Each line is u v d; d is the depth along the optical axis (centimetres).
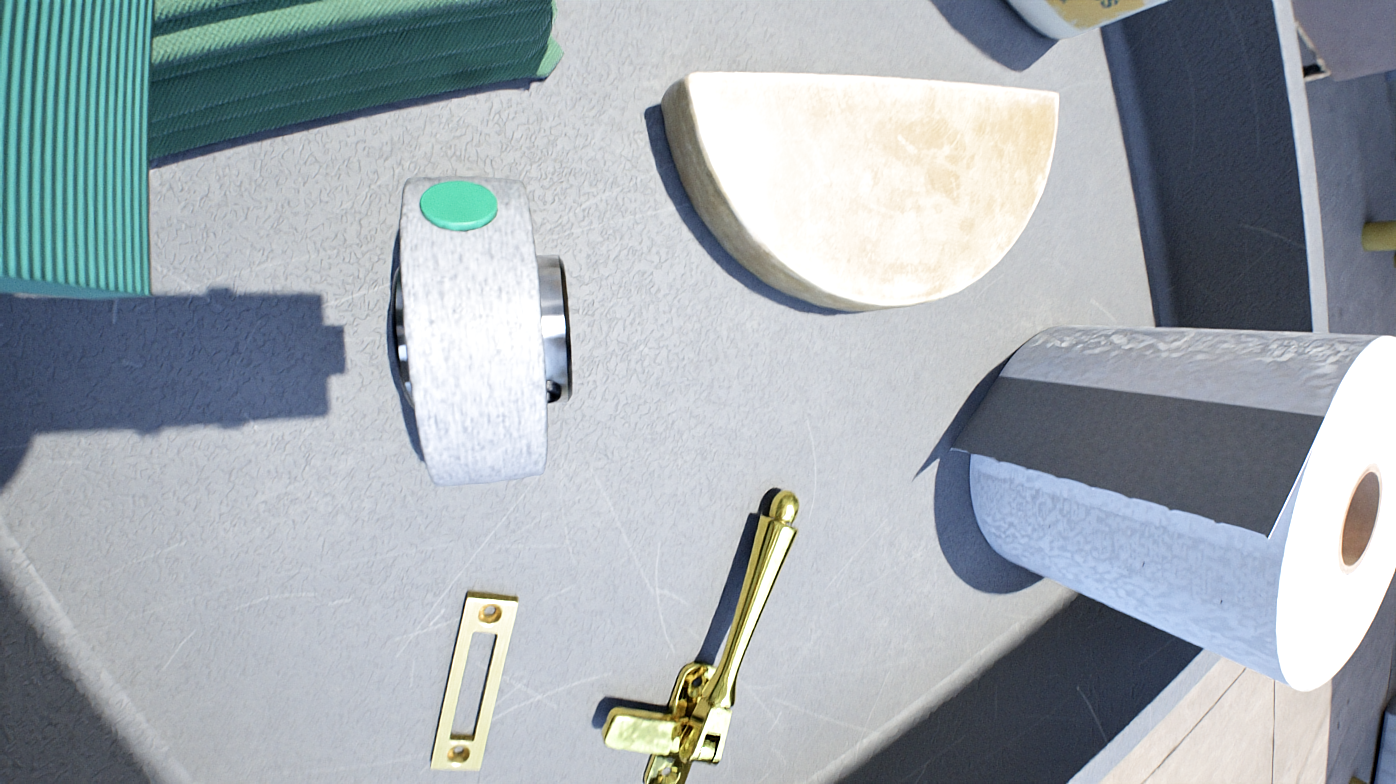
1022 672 24.9
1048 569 22.5
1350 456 14.9
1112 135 25.2
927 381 22.8
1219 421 16.0
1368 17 105.2
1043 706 23.0
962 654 25.7
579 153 16.8
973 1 21.4
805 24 18.9
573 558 18.4
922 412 22.9
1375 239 196.3
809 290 17.9
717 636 20.7
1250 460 14.7
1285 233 22.1
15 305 12.1
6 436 12.3
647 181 17.7
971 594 25.4
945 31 21.1
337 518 15.6
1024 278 24.1
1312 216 21.4
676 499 19.4
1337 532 15.2
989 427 22.8
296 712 15.8
